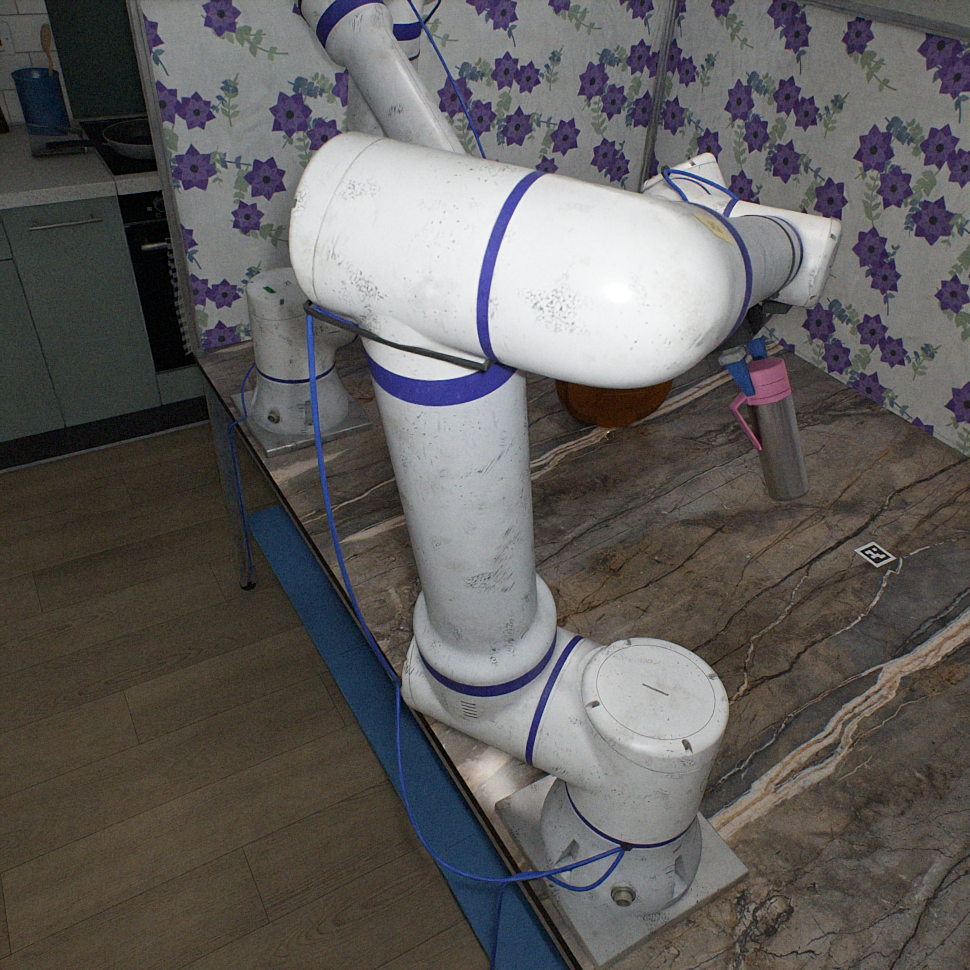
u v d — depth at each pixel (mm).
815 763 1228
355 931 1752
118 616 2383
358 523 1589
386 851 1885
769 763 1225
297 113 1870
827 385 2047
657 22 2199
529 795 1148
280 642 2332
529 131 2182
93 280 2594
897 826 1159
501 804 1136
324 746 2084
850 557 1573
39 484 2812
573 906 1036
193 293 1971
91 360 2724
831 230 964
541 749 957
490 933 1530
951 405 1839
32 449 2859
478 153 2143
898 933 1049
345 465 1726
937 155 1719
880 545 1603
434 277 519
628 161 2392
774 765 1223
